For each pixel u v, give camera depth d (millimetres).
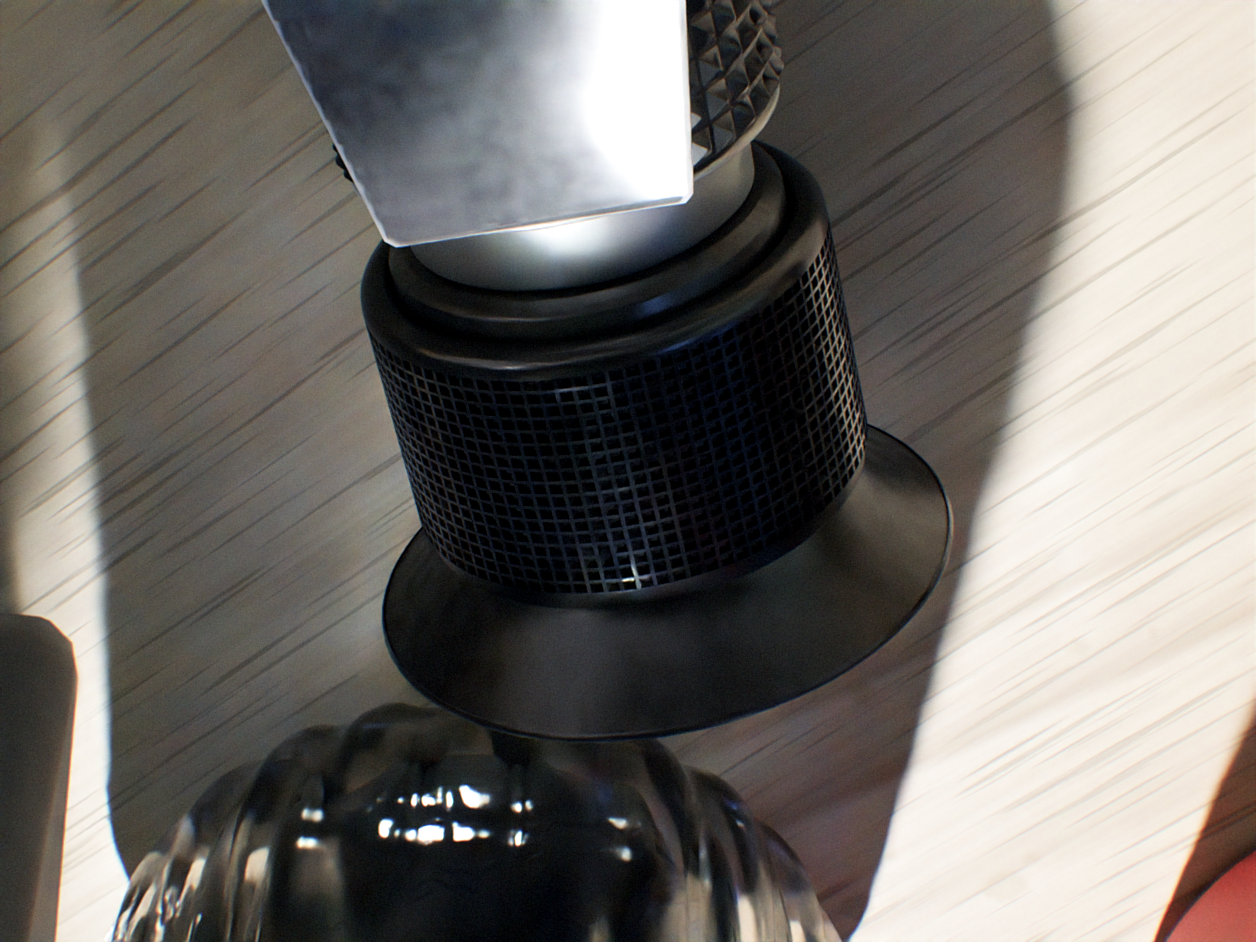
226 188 241
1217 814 275
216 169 240
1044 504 256
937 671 266
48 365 251
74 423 254
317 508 258
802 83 235
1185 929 277
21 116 238
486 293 212
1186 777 273
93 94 237
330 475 256
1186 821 275
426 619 230
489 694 223
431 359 212
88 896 283
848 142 238
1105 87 235
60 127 238
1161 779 273
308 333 248
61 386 252
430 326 215
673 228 209
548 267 209
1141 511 257
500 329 210
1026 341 248
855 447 223
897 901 281
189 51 234
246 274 245
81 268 245
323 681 268
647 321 209
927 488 234
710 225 211
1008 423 252
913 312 246
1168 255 243
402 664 230
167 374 251
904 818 276
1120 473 254
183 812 277
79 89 236
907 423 252
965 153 238
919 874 279
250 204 242
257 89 236
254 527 259
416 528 259
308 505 258
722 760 272
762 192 216
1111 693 267
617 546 215
